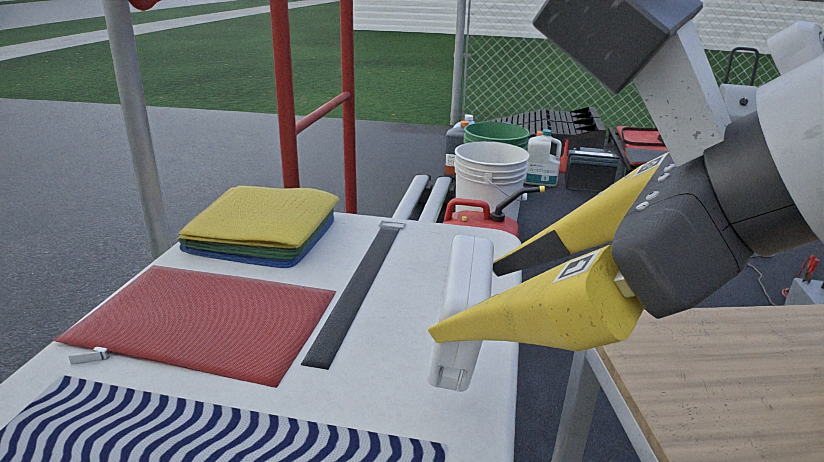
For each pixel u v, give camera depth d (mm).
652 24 192
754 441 408
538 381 1531
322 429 396
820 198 181
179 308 529
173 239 2273
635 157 2960
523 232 2401
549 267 2123
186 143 3497
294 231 618
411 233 695
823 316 564
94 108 4342
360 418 409
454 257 365
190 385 435
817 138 178
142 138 611
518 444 1323
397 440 389
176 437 385
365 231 698
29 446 370
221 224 634
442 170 3111
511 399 432
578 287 214
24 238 2251
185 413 406
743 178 204
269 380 442
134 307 527
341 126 3920
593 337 217
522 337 261
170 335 487
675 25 197
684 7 216
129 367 452
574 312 216
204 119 4048
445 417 411
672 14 203
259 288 567
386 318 527
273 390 433
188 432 389
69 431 385
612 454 1296
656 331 538
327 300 550
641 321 553
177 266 607
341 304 544
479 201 1977
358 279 588
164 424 395
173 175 2963
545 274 253
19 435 379
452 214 2066
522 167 2164
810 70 189
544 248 355
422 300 556
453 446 386
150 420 398
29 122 3946
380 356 475
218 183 2864
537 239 355
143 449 374
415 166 3164
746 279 2062
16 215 2458
